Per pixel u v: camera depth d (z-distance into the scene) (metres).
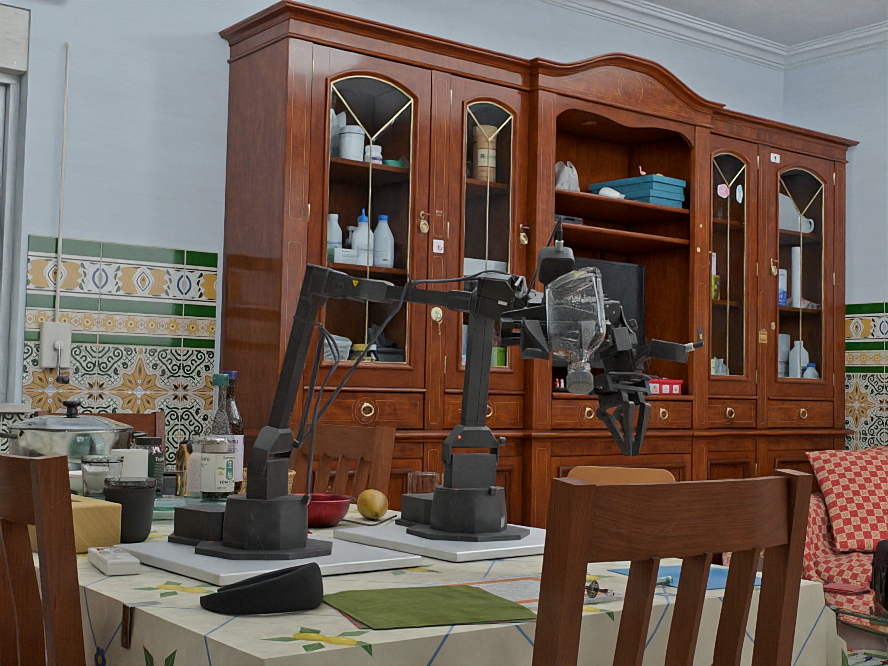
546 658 1.212
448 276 3.998
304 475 3.057
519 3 4.777
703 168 4.744
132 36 3.765
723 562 4.649
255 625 1.322
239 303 3.815
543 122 4.221
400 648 1.257
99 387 3.653
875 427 5.309
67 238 3.607
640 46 5.204
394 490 3.842
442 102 4.002
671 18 5.224
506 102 4.170
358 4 4.298
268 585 1.378
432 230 3.958
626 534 1.239
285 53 3.656
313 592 1.417
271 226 3.670
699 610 1.309
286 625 1.325
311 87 3.689
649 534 1.253
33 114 3.565
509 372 4.137
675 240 4.679
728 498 1.331
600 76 4.404
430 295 1.747
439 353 3.959
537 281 4.178
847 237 5.486
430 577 1.684
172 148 3.836
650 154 5.010
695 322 4.684
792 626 1.438
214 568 1.616
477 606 1.430
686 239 4.825
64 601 1.412
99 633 1.484
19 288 3.523
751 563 1.354
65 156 3.598
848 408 5.424
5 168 3.595
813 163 5.276
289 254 3.620
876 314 5.335
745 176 4.986
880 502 4.560
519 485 4.161
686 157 4.848
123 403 3.698
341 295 1.754
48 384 3.557
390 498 3.831
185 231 3.855
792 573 1.427
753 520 1.357
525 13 4.795
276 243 3.638
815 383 5.218
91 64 3.680
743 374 4.940
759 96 5.703
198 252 3.870
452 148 4.027
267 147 3.718
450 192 4.015
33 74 3.569
